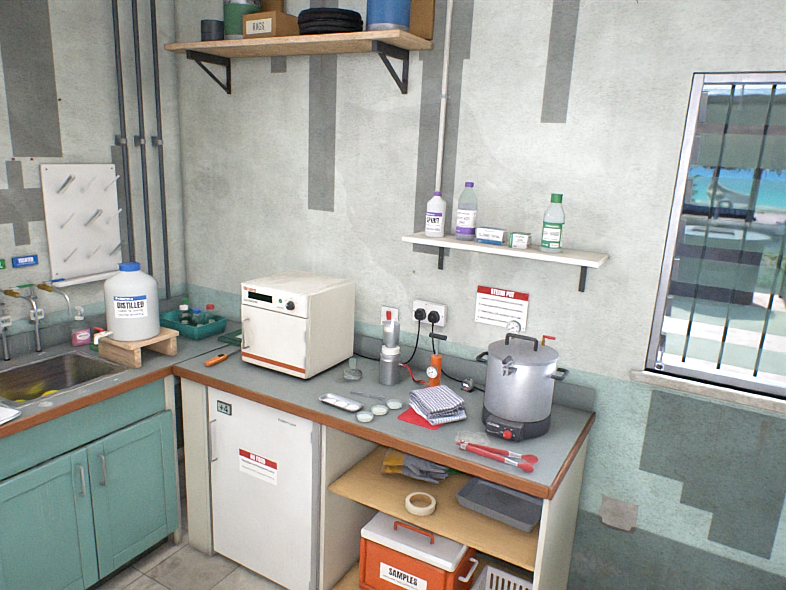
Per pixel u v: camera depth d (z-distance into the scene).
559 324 2.180
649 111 1.891
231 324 2.990
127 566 2.515
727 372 2.002
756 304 7.766
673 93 1.847
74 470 2.127
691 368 2.024
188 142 2.966
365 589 2.331
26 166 2.367
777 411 1.849
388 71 2.329
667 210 1.922
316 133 2.561
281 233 2.774
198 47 2.452
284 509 2.294
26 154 2.360
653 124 1.893
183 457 3.372
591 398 2.156
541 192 2.118
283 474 2.258
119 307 2.335
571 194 2.066
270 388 2.243
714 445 1.991
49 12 2.346
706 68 1.790
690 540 2.094
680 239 2.001
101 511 2.257
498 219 2.220
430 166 2.318
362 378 2.381
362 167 2.477
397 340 2.302
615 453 2.169
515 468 1.760
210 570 2.527
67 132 2.489
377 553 2.263
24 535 2.006
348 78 2.427
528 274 2.203
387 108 2.363
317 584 2.355
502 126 2.142
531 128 2.091
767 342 6.136
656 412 2.066
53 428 2.052
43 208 2.454
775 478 1.916
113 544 2.337
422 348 2.504
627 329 2.060
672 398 2.029
